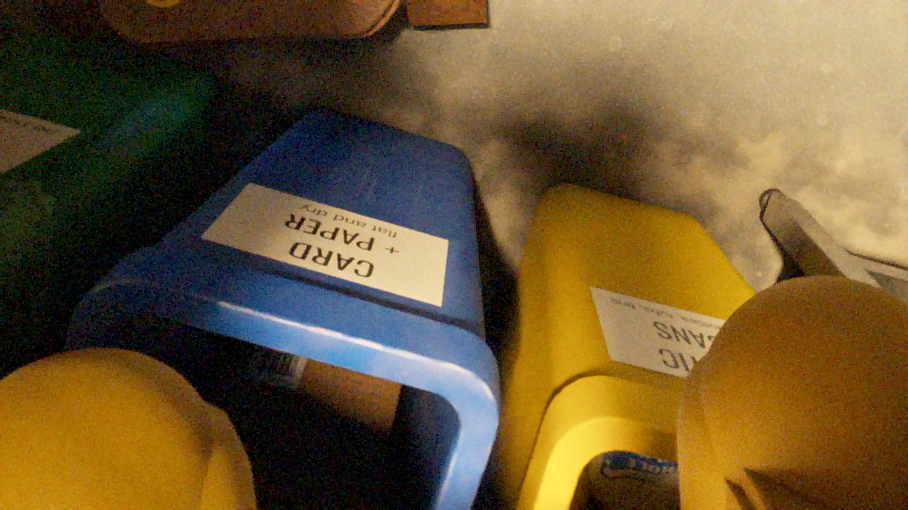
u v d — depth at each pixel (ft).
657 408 1.762
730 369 0.172
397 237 2.215
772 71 3.296
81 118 2.303
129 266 1.654
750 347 0.171
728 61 3.281
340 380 2.915
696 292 2.537
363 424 2.787
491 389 1.679
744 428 0.165
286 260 1.890
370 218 2.282
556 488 1.705
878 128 3.351
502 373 2.924
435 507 1.711
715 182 3.355
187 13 2.504
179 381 0.182
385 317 1.745
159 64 3.040
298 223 2.102
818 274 2.737
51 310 1.989
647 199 3.353
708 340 2.214
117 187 2.234
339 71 3.218
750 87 3.302
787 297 0.177
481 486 2.652
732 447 0.167
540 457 1.773
